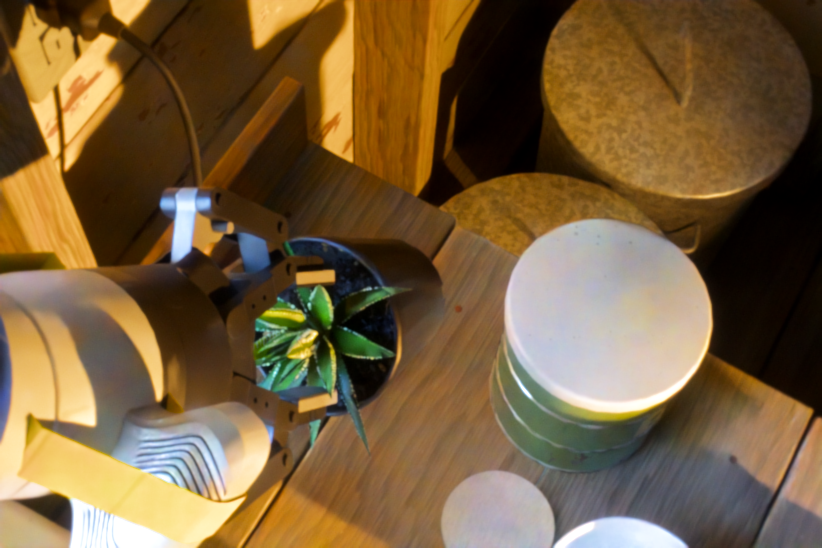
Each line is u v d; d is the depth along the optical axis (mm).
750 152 1584
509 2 1897
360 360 619
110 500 395
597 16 1667
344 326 618
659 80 1607
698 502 917
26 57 752
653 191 1563
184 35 990
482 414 941
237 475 401
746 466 931
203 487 401
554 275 821
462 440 931
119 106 951
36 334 387
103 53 890
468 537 891
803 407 953
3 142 656
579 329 805
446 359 959
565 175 1691
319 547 892
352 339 600
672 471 927
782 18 1866
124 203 1041
